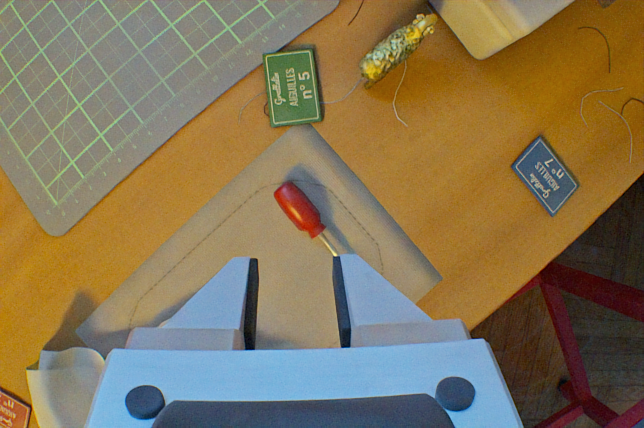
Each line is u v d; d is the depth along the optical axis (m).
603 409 0.927
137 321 0.310
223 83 0.301
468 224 0.321
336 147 0.311
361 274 0.130
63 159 0.298
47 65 0.292
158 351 0.082
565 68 0.317
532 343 1.112
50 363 0.278
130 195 0.306
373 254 0.316
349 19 0.305
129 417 0.069
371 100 0.310
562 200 0.321
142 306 0.310
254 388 0.076
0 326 0.306
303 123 0.306
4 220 0.301
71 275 0.307
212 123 0.305
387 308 0.115
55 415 0.266
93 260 0.307
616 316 1.125
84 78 0.295
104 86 0.296
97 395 0.072
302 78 0.302
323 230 0.302
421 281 0.320
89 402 0.293
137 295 0.309
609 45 0.318
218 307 0.115
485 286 0.325
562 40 0.315
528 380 1.120
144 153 0.302
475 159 0.318
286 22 0.301
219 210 0.308
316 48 0.306
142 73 0.297
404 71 0.310
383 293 0.121
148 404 0.069
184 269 0.310
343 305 0.123
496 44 0.266
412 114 0.313
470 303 0.325
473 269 0.323
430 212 0.318
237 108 0.306
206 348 0.097
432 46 0.310
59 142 0.297
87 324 0.308
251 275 0.133
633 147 0.325
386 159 0.314
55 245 0.305
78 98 0.296
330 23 0.305
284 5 0.300
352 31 0.306
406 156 0.315
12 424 0.309
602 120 0.321
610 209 1.100
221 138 0.306
